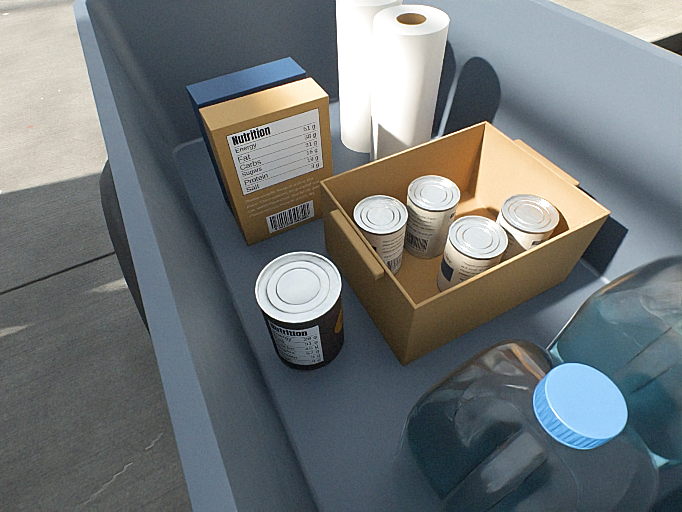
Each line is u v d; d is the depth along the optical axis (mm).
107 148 392
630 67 506
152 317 269
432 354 558
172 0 724
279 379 543
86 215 1200
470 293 478
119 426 808
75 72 1782
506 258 597
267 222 678
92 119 1534
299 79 612
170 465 760
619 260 597
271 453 350
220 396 273
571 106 589
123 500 726
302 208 694
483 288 487
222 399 275
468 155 687
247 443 283
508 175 648
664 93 482
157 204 397
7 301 1011
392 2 642
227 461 220
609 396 230
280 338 487
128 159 379
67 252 1109
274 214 673
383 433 495
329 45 906
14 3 2357
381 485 459
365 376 542
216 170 685
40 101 1632
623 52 508
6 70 1816
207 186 799
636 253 572
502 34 655
